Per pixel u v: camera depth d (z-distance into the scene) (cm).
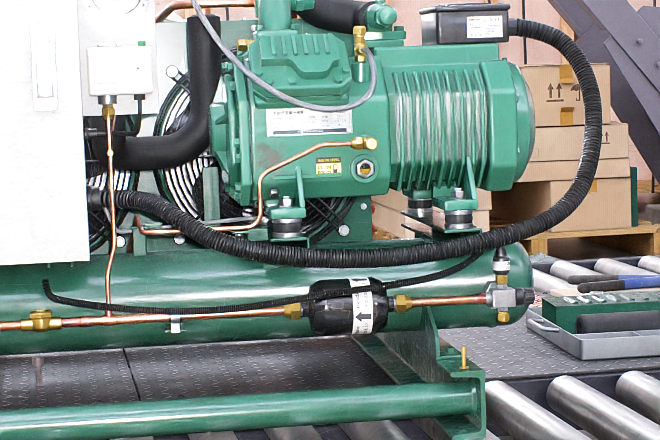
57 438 202.3
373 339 281.1
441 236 222.4
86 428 202.3
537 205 592.8
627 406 245.8
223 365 266.4
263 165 212.3
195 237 205.5
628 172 583.9
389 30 223.1
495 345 276.2
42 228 206.8
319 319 211.1
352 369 259.0
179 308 208.8
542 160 577.3
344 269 220.8
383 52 218.9
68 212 207.1
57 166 206.4
